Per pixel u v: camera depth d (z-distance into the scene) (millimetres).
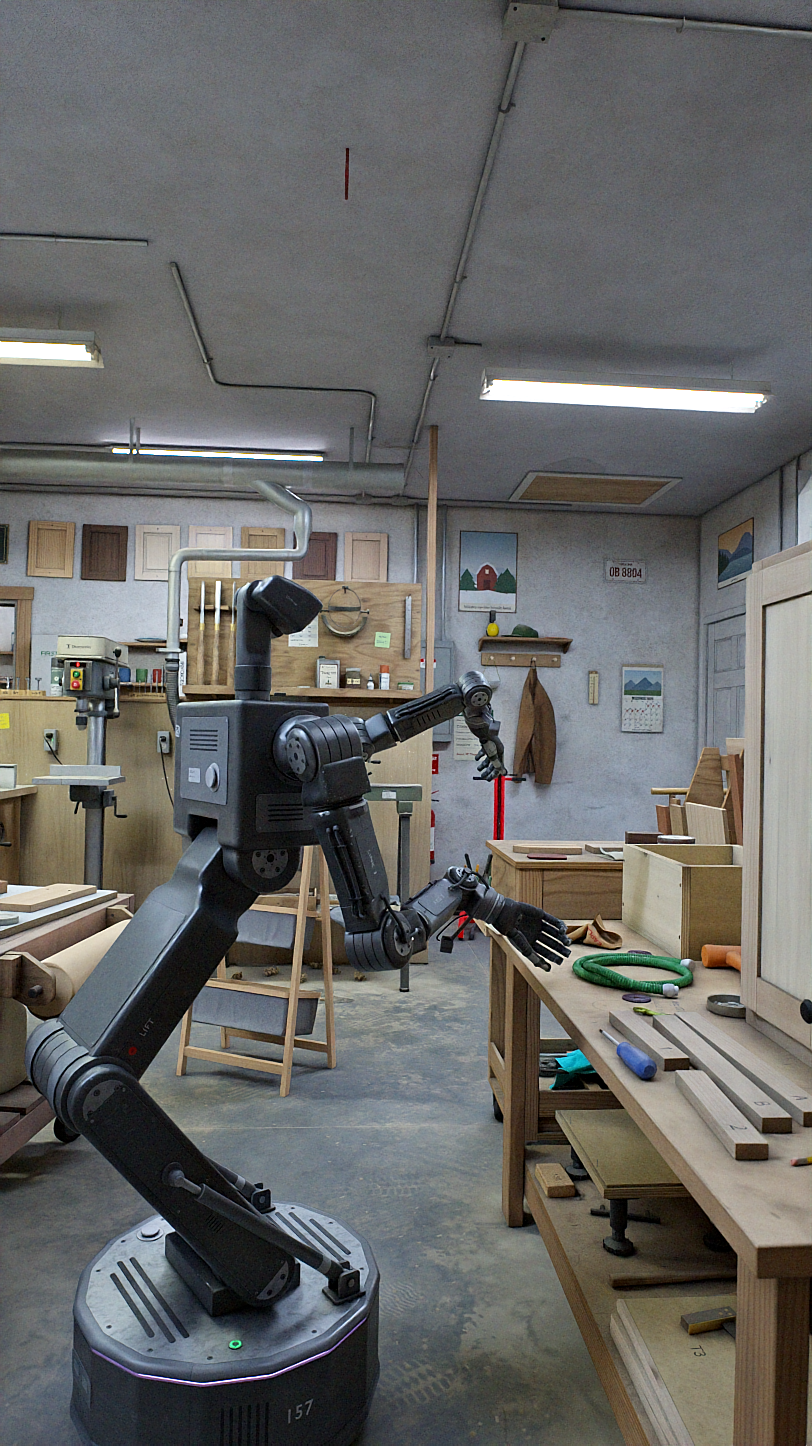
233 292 3377
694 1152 1023
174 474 4790
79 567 6270
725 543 6158
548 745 6361
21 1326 1782
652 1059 1313
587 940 2036
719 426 4716
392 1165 2503
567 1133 2063
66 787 4606
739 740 4049
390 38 2117
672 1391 1337
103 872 4614
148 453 5207
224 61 2199
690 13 2021
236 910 1512
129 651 6288
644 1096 1183
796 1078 1254
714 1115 1079
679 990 1692
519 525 6512
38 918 2143
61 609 6257
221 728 1487
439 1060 3329
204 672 4667
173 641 4569
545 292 3333
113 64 2213
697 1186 969
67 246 3066
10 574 6233
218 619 4633
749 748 1470
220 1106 2877
